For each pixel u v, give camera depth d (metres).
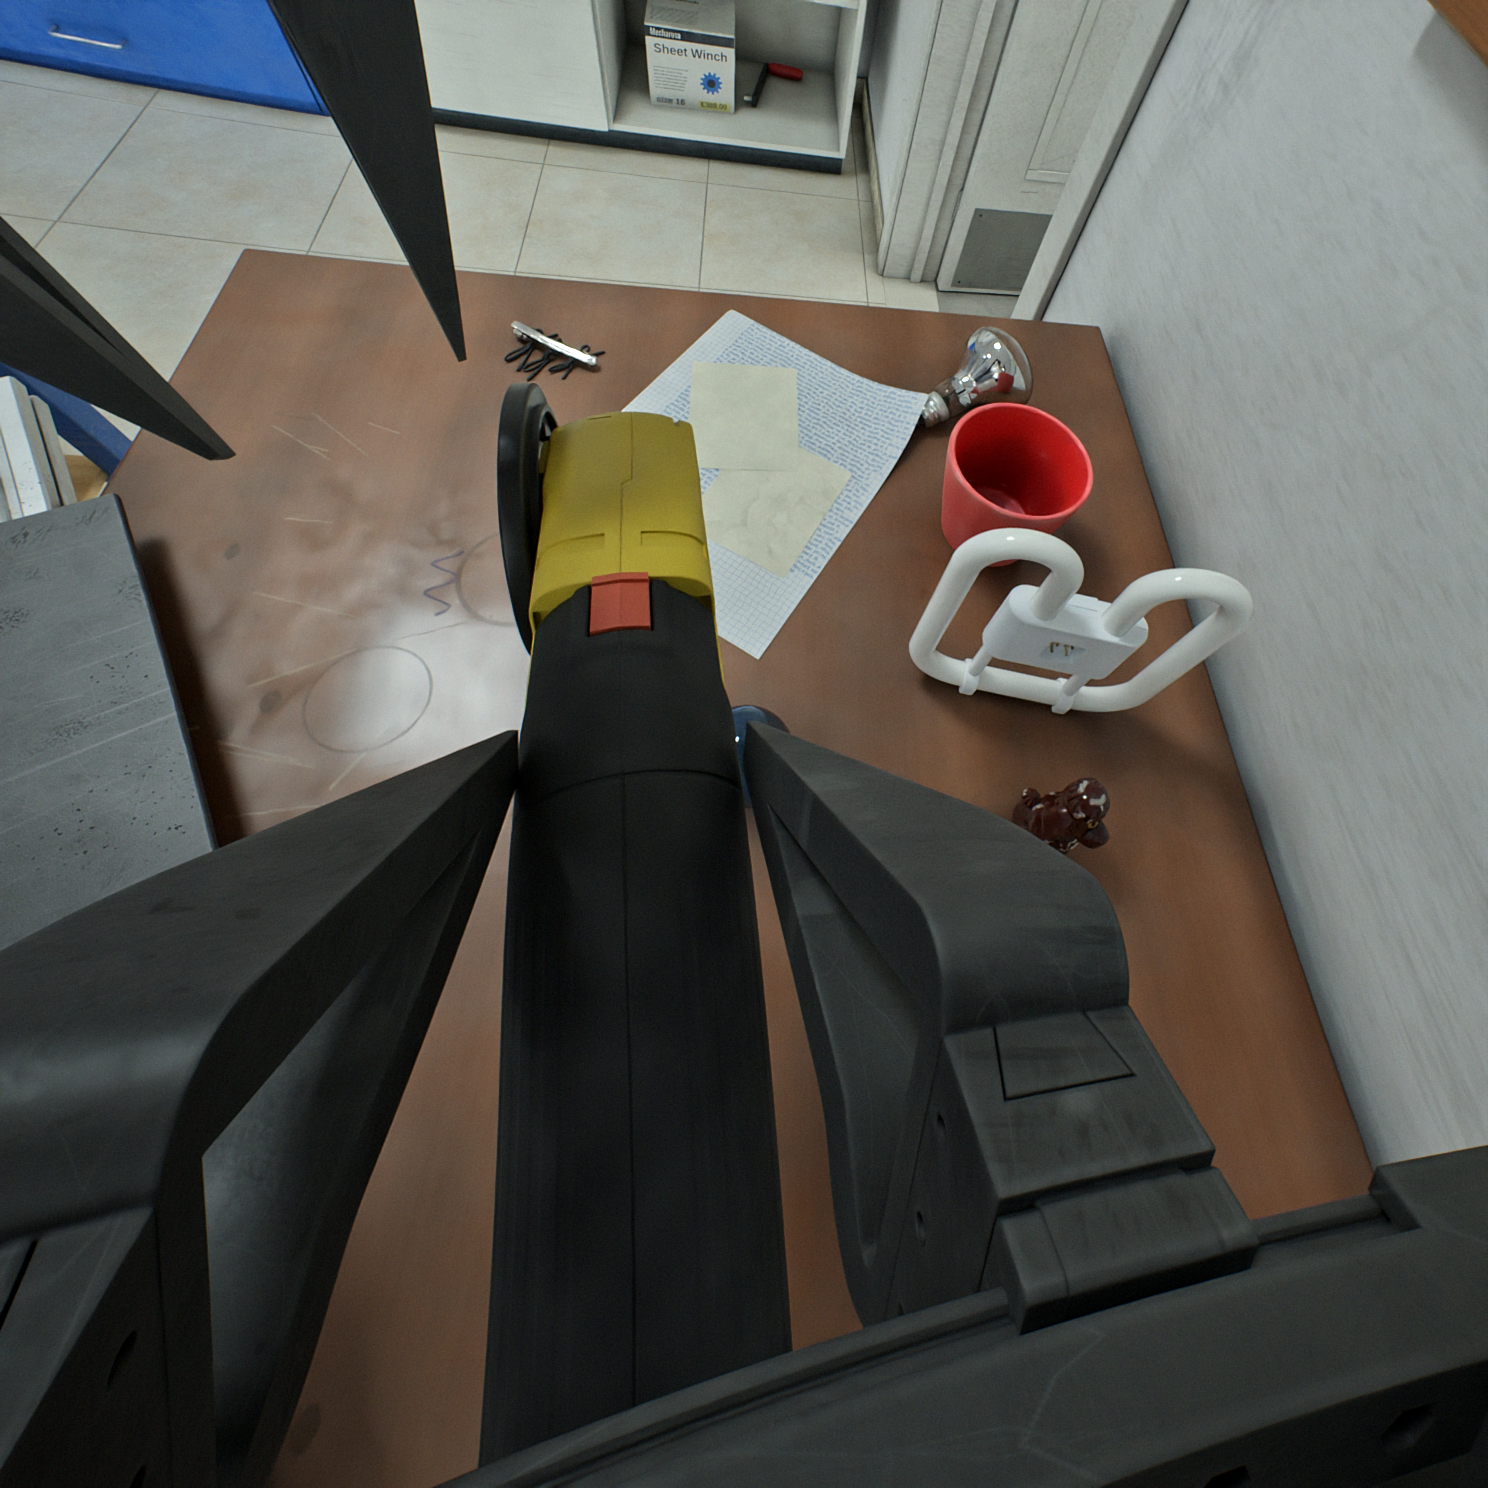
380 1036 0.087
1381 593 0.460
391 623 0.510
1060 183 1.907
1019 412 0.587
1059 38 1.610
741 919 0.120
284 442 0.566
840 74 2.306
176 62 1.972
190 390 0.576
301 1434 0.336
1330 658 0.498
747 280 2.049
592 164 2.192
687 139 2.245
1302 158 0.539
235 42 1.937
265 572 0.513
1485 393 0.402
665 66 2.145
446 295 0.135
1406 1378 0.053
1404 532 0.446
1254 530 0.574
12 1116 0.050
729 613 0.555
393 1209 0.369
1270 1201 0.429
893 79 2.089
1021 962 0.070
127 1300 0.050
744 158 2.307
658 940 0.109
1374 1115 0.462
